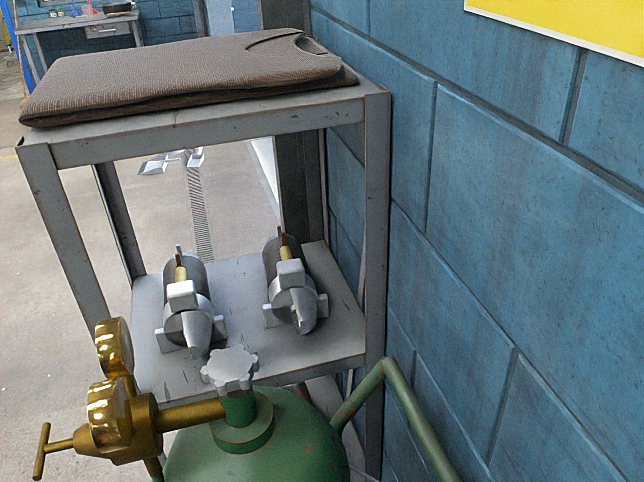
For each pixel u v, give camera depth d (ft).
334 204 3.497
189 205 11.510
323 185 3.603
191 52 2.472
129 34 19.062
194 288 2.868
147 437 1.568
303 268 2.956
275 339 3.046
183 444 1.823
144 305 3.366
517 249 1.454
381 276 2.626
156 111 2.066
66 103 1.927
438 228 1.945
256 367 1.635
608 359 1.167
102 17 17.154
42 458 1.559
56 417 6.726
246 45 2.534
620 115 1.001
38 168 1.858
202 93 2.079
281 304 3.045
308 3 3.084
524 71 1.264
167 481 1.806
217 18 13.212
